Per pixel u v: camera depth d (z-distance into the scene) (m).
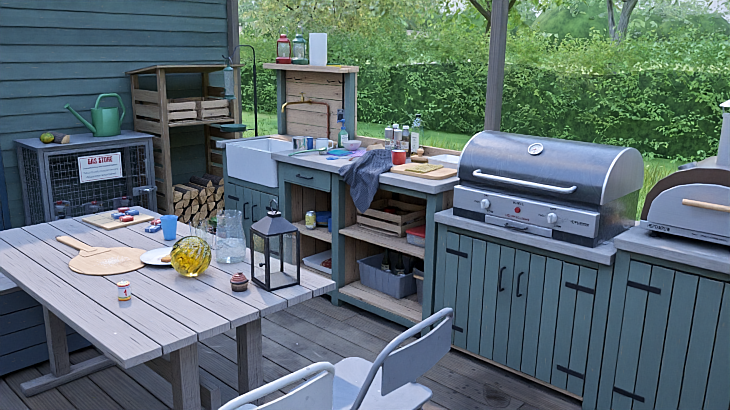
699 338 2.331
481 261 2.966
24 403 2.736
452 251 3.074
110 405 2.710
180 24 4.991
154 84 4.921
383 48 14.533
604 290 2.566
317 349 3.241
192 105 4.712
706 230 2.285
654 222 2.429
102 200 4.776
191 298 2.047
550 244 2.658
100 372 2.978
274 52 16.883
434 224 3.134
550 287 2.732
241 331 2.143
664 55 11.116
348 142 4.056
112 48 4.624
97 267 2.291
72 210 4.624
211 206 5.069
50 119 4.389
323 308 3.748
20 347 2.919
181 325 1.851
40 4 4.202
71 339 3.098
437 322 3.234
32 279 2.186
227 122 5.083
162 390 2.834
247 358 2.148
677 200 2.337
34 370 2.986
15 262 2.350
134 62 4.770
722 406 2.315
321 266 4.003
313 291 2.137
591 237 2.556
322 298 3.898
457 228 3.038
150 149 4.512
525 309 2.845
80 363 2.971
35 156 4.359
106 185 4.785
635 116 11.203
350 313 3.684
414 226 3.596
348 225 3.737
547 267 2.725
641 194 8.048
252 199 4.188
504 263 2.878
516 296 2.822
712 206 2.210
